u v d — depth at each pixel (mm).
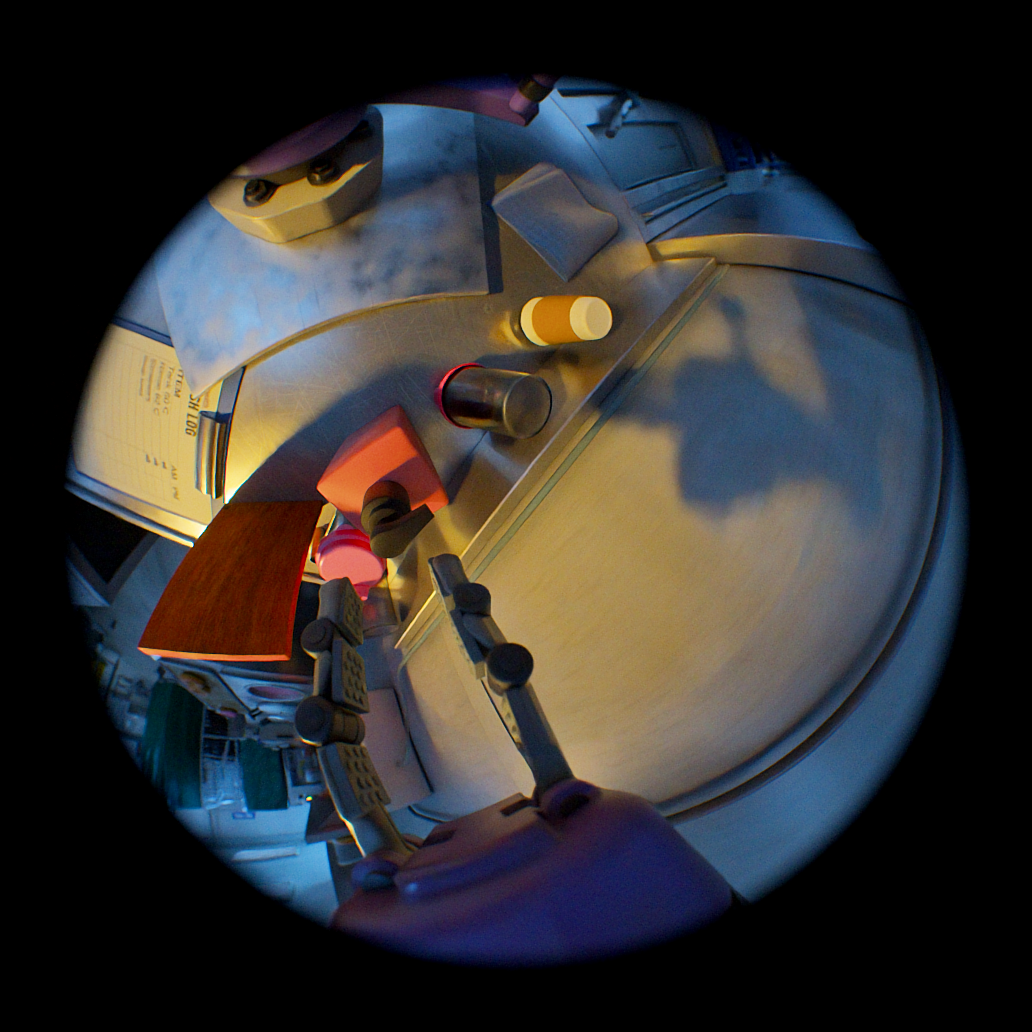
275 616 90
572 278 173
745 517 91
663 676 96
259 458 134
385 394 186
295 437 152
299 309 74
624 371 177
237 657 53
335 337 120
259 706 279
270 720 355
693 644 93
